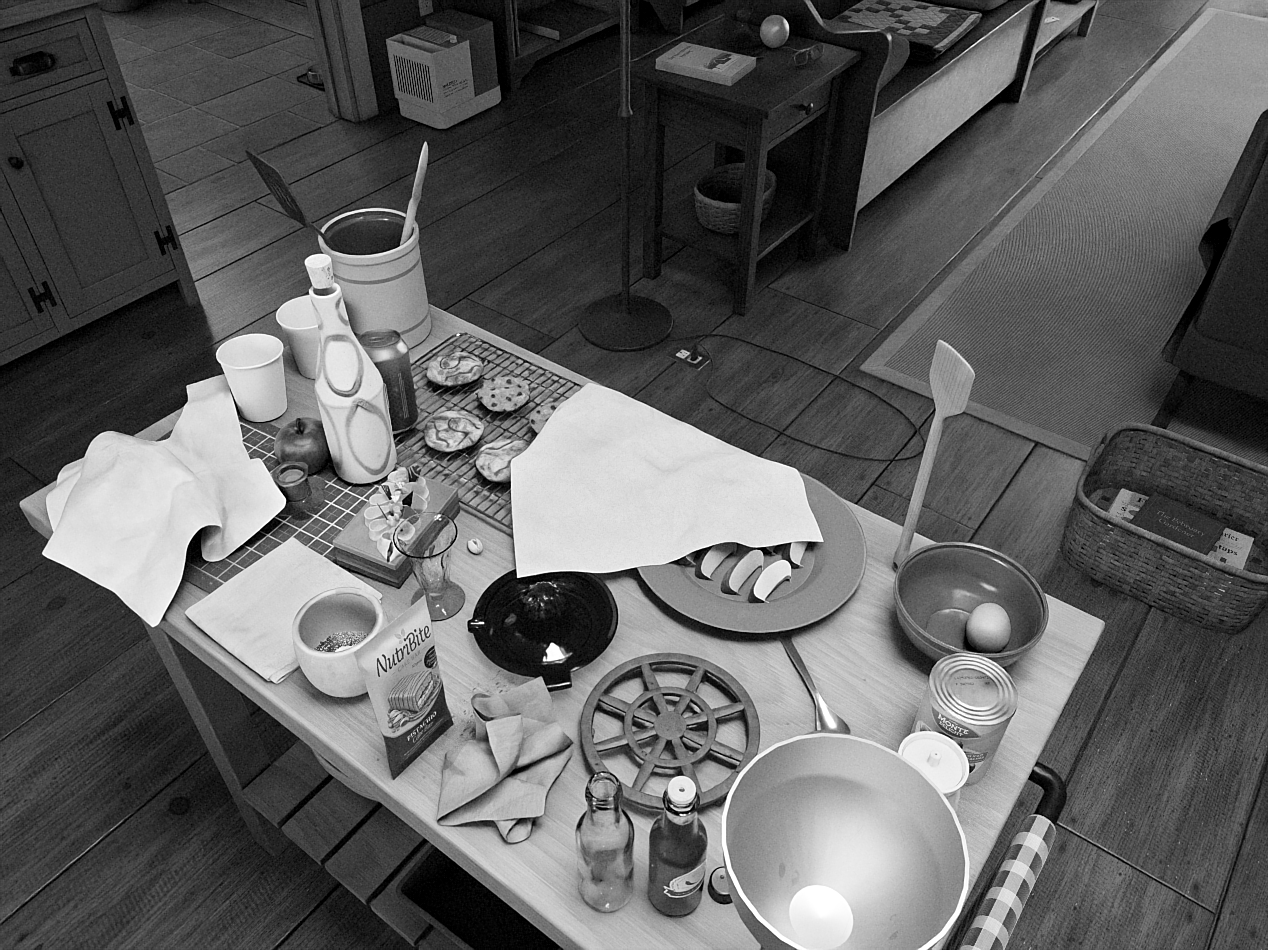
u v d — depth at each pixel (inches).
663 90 108.52
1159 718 78.48
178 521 42.81
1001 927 36.70
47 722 77.93
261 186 142.14
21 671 81.35
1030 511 95.11
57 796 73.34
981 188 142.44
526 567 43.10
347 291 53.34
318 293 42.57
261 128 156.05
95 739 76.80
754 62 107.64
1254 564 90.13
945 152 150.79
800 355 113.19
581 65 175.25
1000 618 39.94
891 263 127.70
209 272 125.54
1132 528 82.88
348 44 150.06
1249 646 83.62
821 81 106.59
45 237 102.81
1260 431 103.39
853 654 41.07
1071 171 145.77
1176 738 77.19
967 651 37.86
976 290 122.69
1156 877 69.21
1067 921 66.96
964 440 102.56
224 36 184.31
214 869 69.33
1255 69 173.38
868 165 125.82
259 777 63.96
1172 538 89.16
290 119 158.50
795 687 39.87
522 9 176.43
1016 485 97.76
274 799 62.85
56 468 99.02
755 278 125.05
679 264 127.39
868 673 40.38
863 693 39.68
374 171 145.70
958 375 36.57
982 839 35.26
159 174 144.59
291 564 44.15
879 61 113.41
